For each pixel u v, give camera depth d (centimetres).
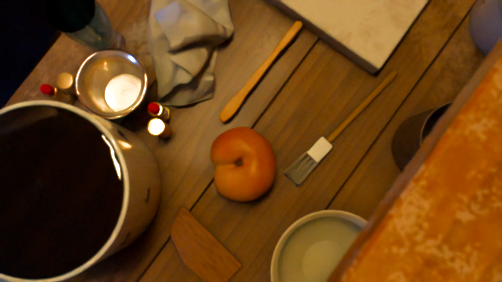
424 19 64.3
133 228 51.3
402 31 60.6
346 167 62.6
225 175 55.8
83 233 44.7
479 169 16.7
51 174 45.2
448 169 16.7
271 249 61.7
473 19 62.4
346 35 60.5
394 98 63.4
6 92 118.7
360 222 56.3
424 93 63.5
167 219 62.0
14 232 44.7
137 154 52.3
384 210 17.4
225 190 56.3
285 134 63.0
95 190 45.0
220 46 64.0
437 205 16.6
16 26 120.1
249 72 63.7
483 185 16.6
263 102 63.3
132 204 47.0
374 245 16.5
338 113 63.2
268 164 56.0
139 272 61.5
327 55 63.9
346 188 62.4
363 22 60.7
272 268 55.3
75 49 63.9
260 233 61.9
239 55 63.9
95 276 61.4
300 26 61.9
